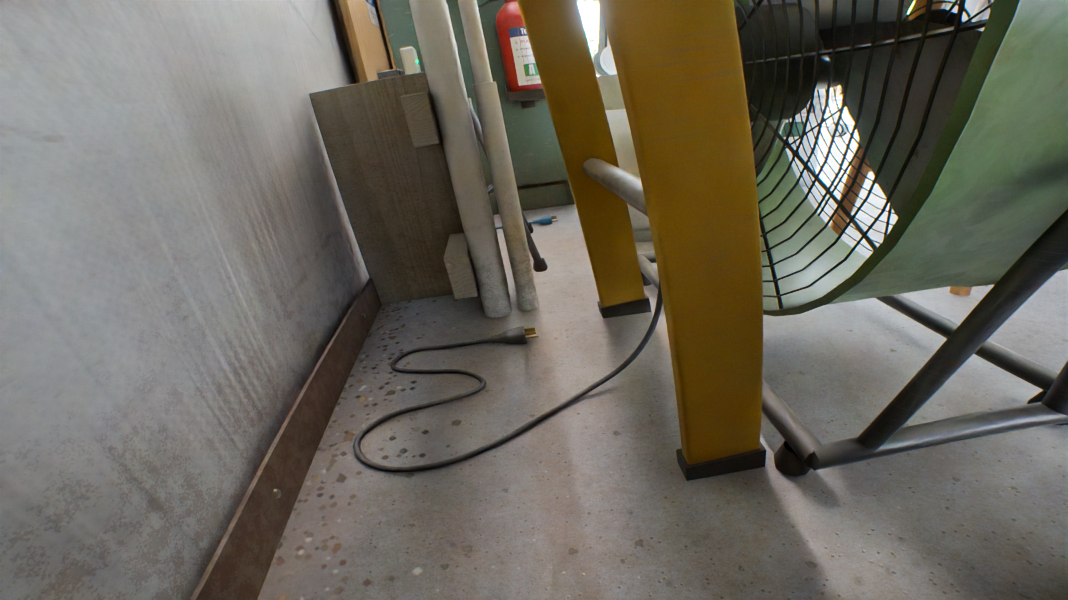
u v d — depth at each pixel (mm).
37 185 268
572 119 634
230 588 349
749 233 320
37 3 285
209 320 443
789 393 553
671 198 304
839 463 389
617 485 464
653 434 527
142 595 293
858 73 418
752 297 348
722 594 335
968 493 375
